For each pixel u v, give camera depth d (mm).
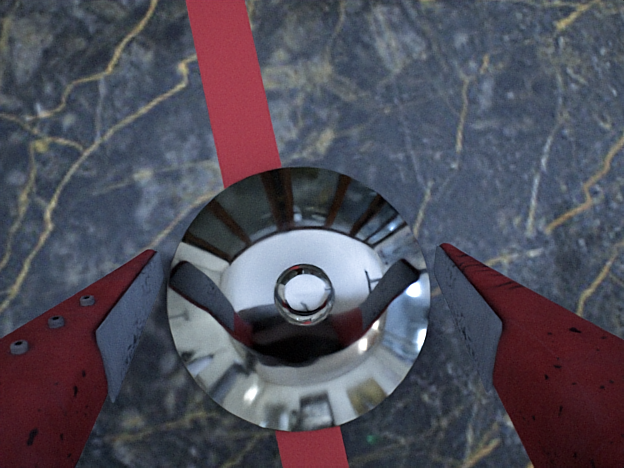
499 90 183
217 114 176
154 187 172
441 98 181
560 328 102
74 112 174
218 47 179
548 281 175
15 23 177
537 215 178
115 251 168
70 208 169
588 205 179
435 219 175
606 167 181
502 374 108
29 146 171
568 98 184
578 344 96
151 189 172
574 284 175
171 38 179
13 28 176
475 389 169
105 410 161
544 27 187
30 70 175
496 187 178
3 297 164
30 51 176
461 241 175
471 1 187
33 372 90
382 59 182
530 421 95
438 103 181
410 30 184
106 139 173
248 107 177
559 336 99
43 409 85
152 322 166
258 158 175
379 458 164
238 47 179
